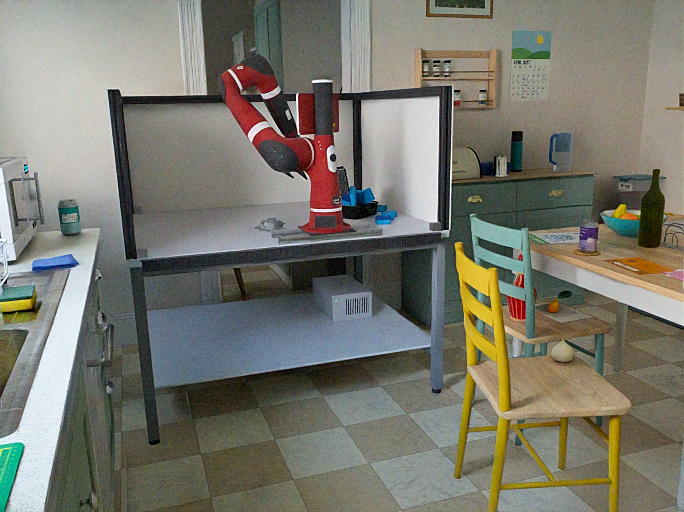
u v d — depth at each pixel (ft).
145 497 7.110
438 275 9.050
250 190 11.561
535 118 13.643
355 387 9.782
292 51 13.804
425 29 12.346
